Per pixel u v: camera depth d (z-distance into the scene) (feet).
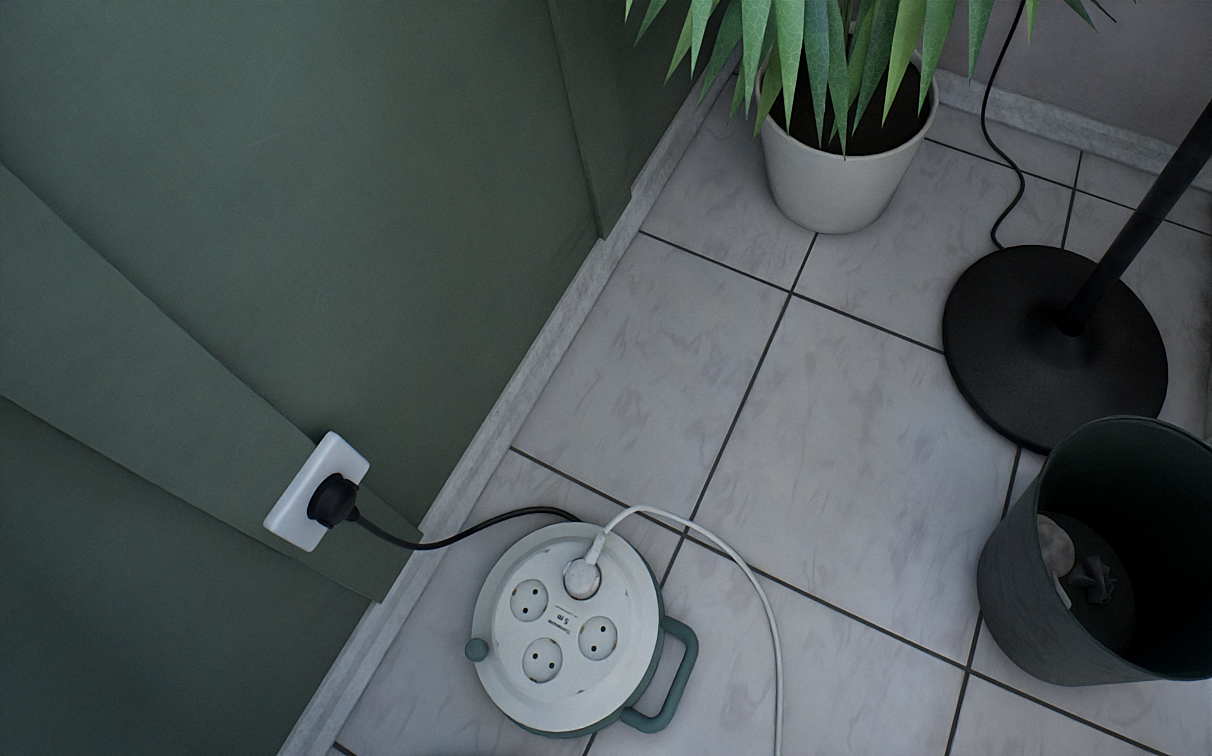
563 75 2.804
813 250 3.769
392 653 2.699
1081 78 3.940
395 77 1.973
